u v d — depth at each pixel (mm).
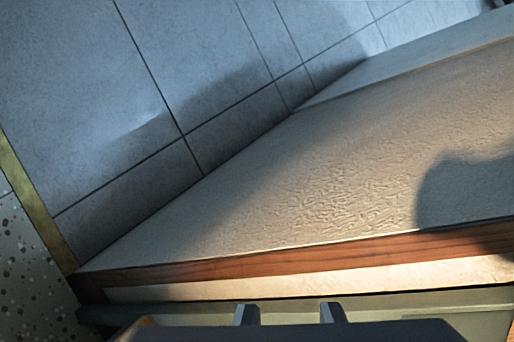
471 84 969
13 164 1019
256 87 1569
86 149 1143
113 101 1214
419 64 1387
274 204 856
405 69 1415
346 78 1789
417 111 974
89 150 1148
